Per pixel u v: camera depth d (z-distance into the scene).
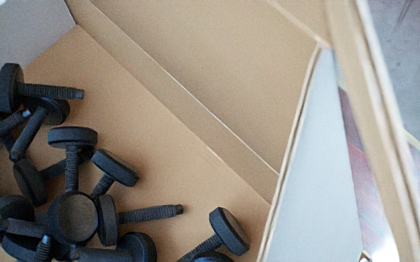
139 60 0.434
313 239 0.186
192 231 0.432
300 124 0.128
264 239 0.136
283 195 0.133
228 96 0.282
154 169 0.449
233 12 0.159
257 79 0.203
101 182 0.432
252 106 0.253
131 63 0.455
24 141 0.433
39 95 0.437
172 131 0.458
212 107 0.366
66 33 0.492
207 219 0.435
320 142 0.150
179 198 0.441
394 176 0.066
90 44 0.487
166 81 0.420
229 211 0.435
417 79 1.412
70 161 0.436
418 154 0.442
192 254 0.414
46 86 0.437
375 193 0.435
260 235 0.428
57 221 0.395
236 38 0.180
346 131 0.451
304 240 0.173
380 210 0.430
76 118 0.467
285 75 0.170
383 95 0.065
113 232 0.411
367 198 0.434
